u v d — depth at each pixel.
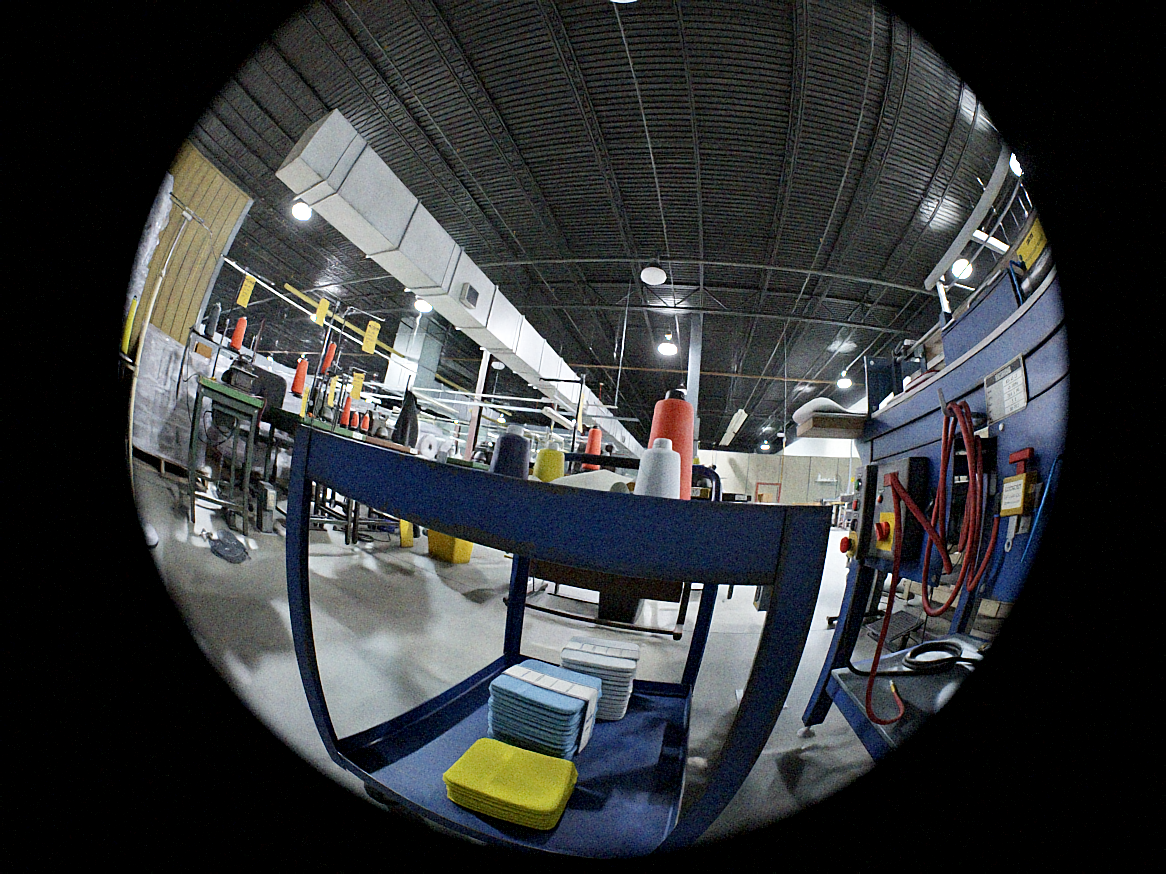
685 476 0.637
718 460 13.618
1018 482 0.182
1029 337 0.202
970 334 0.397
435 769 0.309
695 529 0.234
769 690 0.181
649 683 0.770
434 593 1.702
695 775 0.485
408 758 0.312
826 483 12.325
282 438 2.366
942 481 0.366
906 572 0.465
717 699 0.913
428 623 1.291
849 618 0.605
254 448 2.451
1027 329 0.205
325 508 2.250
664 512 0.242
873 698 0.392
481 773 0.289
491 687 0.501
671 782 0.355
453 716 0.512
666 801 0.293
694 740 0.663
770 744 0.568
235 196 2.182
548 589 2.286
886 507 0.559
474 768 0.298
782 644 0.191
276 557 1.250
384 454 0.303
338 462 0.315
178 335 1.807
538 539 0.255
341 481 0.308
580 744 0.461
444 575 2.088
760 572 0.215
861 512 0.660
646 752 0.471
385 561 1.987
